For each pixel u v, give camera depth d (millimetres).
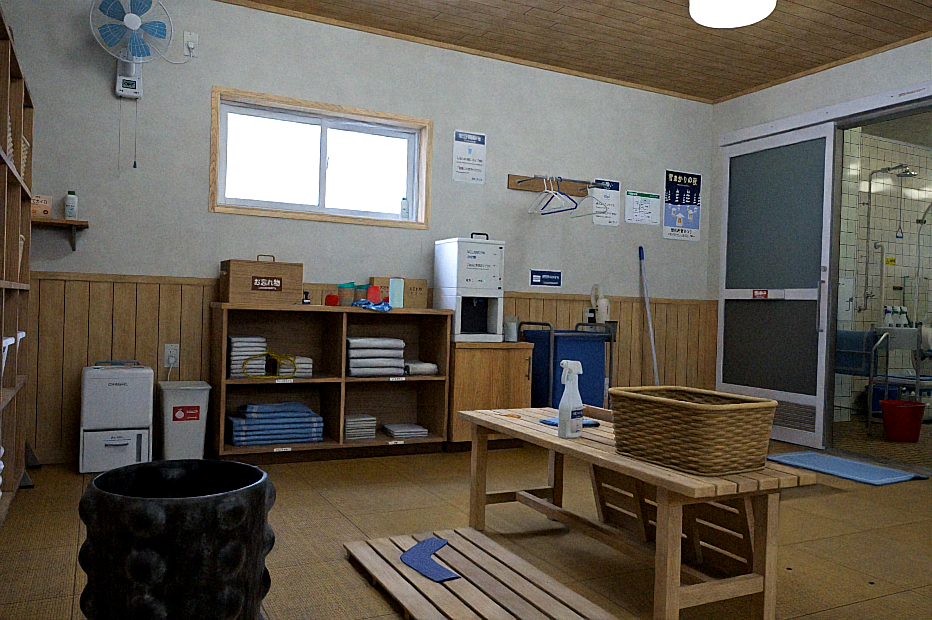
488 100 4564
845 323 5788
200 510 1263
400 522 2749
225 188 3964
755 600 1954
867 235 6186
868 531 2826
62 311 3532
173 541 1246
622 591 2140
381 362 3903
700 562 2382
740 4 3463
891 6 3695
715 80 4951
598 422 2609
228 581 1306
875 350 5334
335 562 2304
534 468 3751
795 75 4764
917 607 2090
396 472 3569
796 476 1831
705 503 2310
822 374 4502
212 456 3767
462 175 4489
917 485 3639
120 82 3570
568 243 4865
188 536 1255
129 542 1241
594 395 4472
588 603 1951
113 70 3607
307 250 4068
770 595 1937
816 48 4303
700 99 5347
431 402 4198
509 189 4649
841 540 2699
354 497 3081
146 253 3695
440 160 4424
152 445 3723
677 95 5246
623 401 2008
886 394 5216
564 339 4351
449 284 4124
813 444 4548
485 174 4567
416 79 4341
